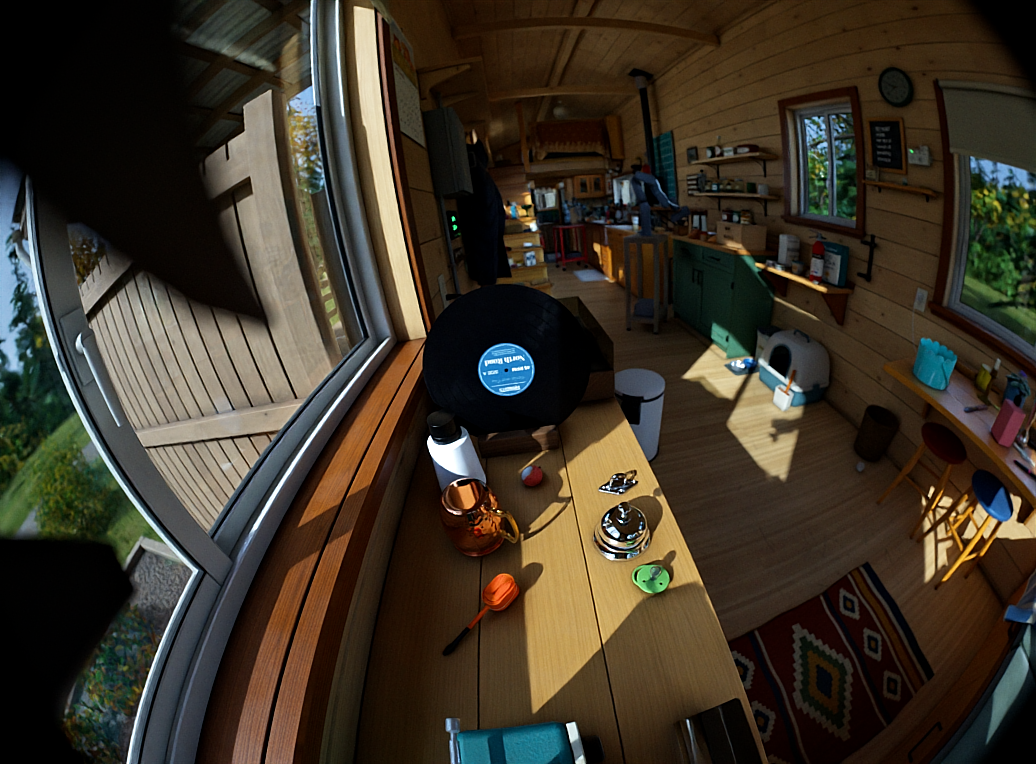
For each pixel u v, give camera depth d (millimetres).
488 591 368
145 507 147
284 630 205
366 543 335
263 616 213
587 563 419
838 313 1518
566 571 412
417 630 345
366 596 356
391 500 506
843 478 1240
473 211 1495
